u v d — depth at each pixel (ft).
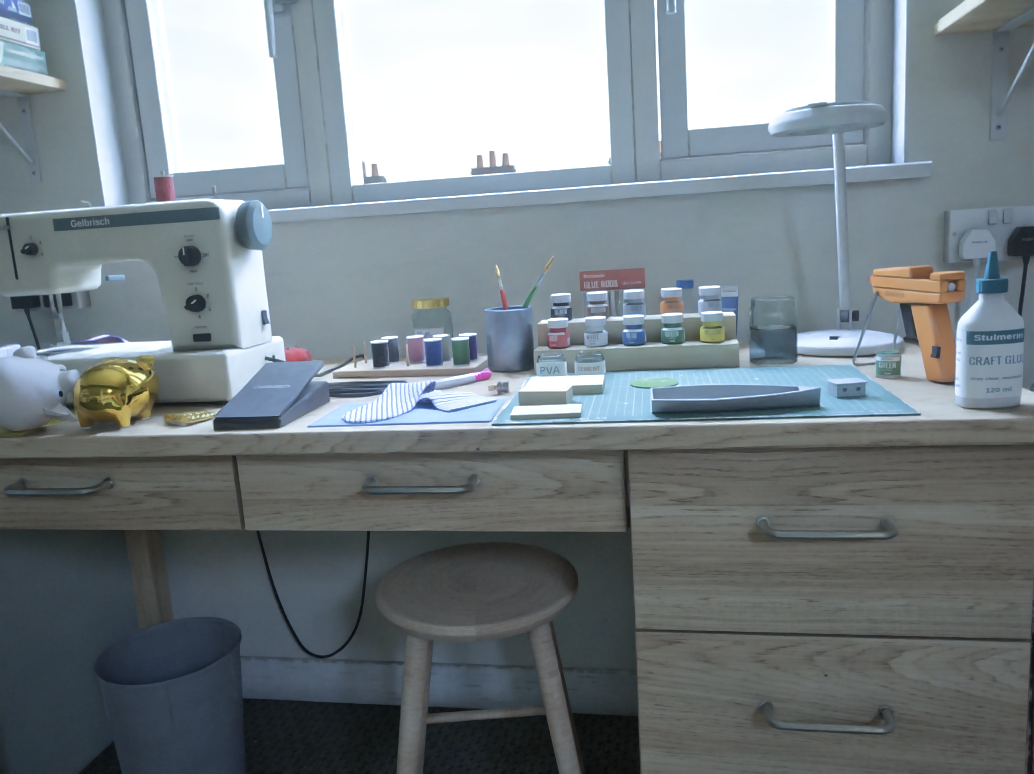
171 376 3.711
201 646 5.089
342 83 5.178
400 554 5.392
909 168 4.337
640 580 3.041
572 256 4.847
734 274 4.702
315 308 5.190
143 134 5.501
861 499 2.846
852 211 4.531
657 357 3.914
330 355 5.229
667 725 3.125
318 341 5.227
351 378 4.243
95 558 5.241
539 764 4.844
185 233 3.717
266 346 4.023
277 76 5.268
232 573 5.643
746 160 4.828
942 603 2.860
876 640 2.925
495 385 3.578
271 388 3.405
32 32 5.018
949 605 2.857
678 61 4.828
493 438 2.957
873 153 4.700
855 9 4.615
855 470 2.832
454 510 3.193
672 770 3.155
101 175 5.296
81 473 3.464
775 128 3.646
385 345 4.262
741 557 2.958
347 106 5.248
